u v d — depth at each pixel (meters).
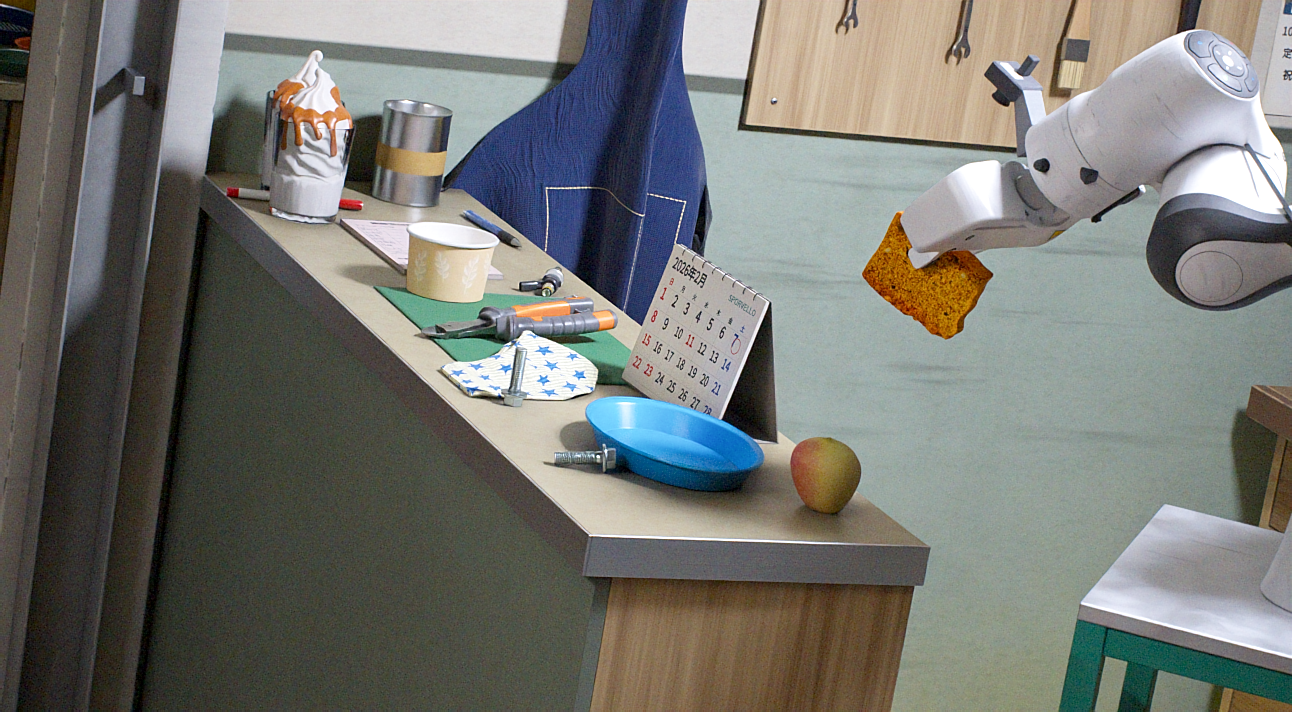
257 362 3.683
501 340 3.364
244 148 3.881
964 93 4.172
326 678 3.434
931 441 4.308
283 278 3.571
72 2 3.733
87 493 3.891
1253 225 2.794
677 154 4.009
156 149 3.771
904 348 4.257
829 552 2.917
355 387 3.402
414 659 3.217
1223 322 4.415
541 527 2.920
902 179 4.191
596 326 3.388
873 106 4.133
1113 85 2.861
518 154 3.982
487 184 3.992
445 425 3.134
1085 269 4.319
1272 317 4.439
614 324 3.400
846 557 2.924
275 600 3.589
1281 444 4.405
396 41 3.910
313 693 3.467
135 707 4.022
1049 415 4.360
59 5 3.748
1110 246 4.323
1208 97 2.817
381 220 3.771
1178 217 2.810
